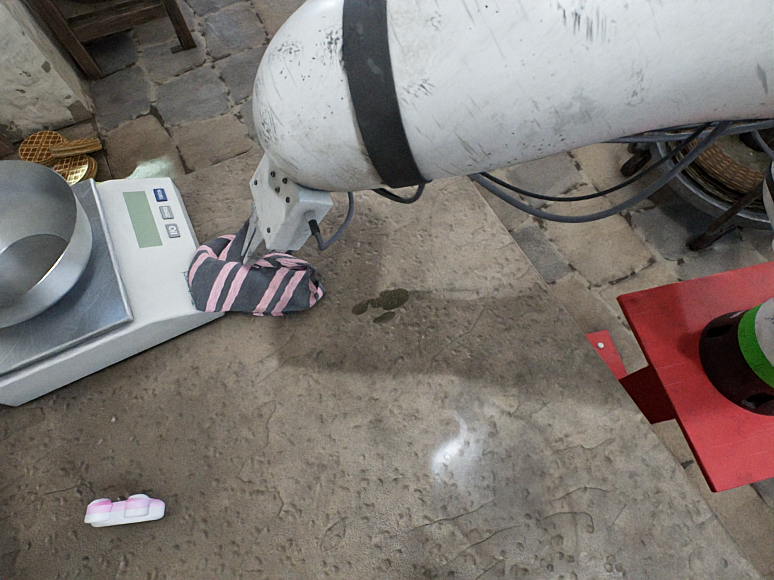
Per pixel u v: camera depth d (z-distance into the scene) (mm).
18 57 1576
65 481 532
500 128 197
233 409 569
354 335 614
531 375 590
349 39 191
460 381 586
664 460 544
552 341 610
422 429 559
